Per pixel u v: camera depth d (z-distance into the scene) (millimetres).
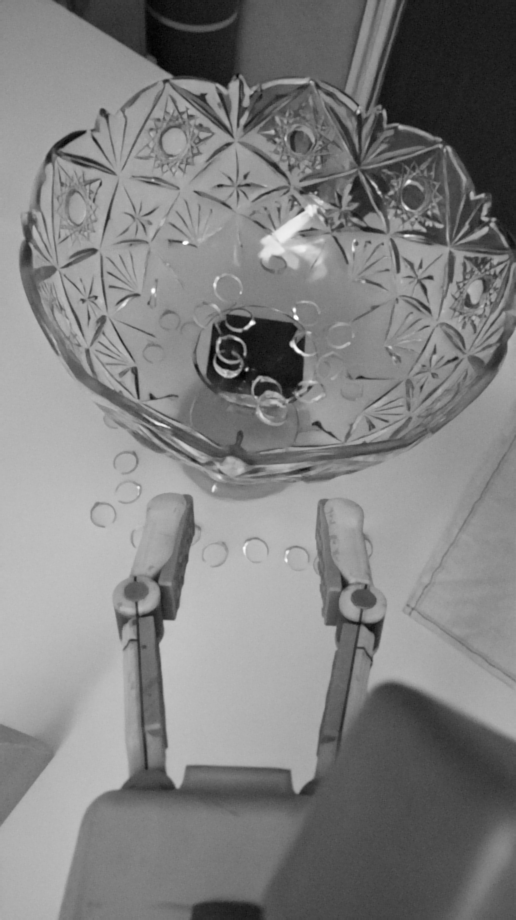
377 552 452
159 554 177
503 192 1454
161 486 455
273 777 124
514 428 509
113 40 661
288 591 433
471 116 1385
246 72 1682
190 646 410
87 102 616
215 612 421
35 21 660
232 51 1549
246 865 109
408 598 441
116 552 430
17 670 391
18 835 355
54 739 378
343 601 165
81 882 107
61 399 475
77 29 662
